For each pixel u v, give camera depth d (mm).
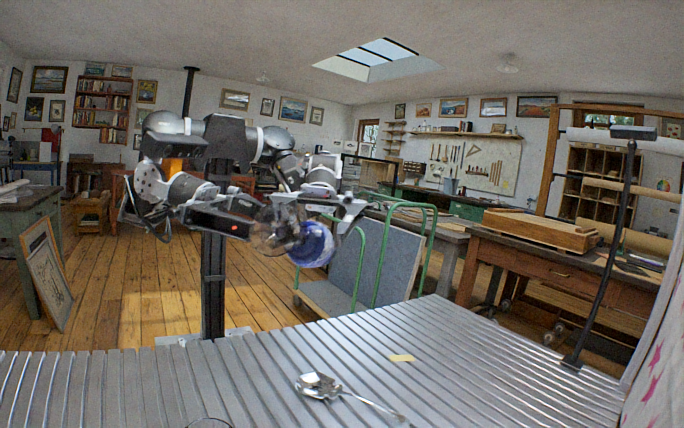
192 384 474
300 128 7132
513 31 2369
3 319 1169
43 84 3860
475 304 2300
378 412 477
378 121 7111
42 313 1403
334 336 722
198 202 367
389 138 6619
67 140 4428
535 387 541
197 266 2757
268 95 6508
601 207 3024
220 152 717
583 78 2853
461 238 1752
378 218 2380
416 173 5755
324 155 581
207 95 5783
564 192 3189
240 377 522
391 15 2615
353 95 6464
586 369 589
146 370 475
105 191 3455
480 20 2341
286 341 672
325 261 409
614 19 1528
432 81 4554
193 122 685
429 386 557
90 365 447
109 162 4854
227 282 2526
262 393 490
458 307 963
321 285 2347
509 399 509
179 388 456
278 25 3139
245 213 460
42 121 4047
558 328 1622
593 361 1263
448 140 5273
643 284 895
